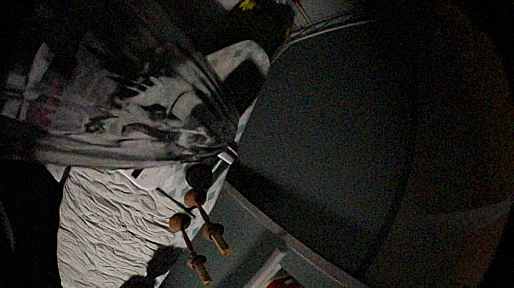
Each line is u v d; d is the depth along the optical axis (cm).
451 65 19.0
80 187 19.0
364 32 66.4
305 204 38.1
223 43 113.1
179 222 32.9
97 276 19.6
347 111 46.0
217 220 55.1
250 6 78.9
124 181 25.5
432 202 16.6
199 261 23.5
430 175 19.3
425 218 16.1
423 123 25.1
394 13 55.8
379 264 18.3
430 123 23.4
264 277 30.3
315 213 34.8
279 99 79.7
